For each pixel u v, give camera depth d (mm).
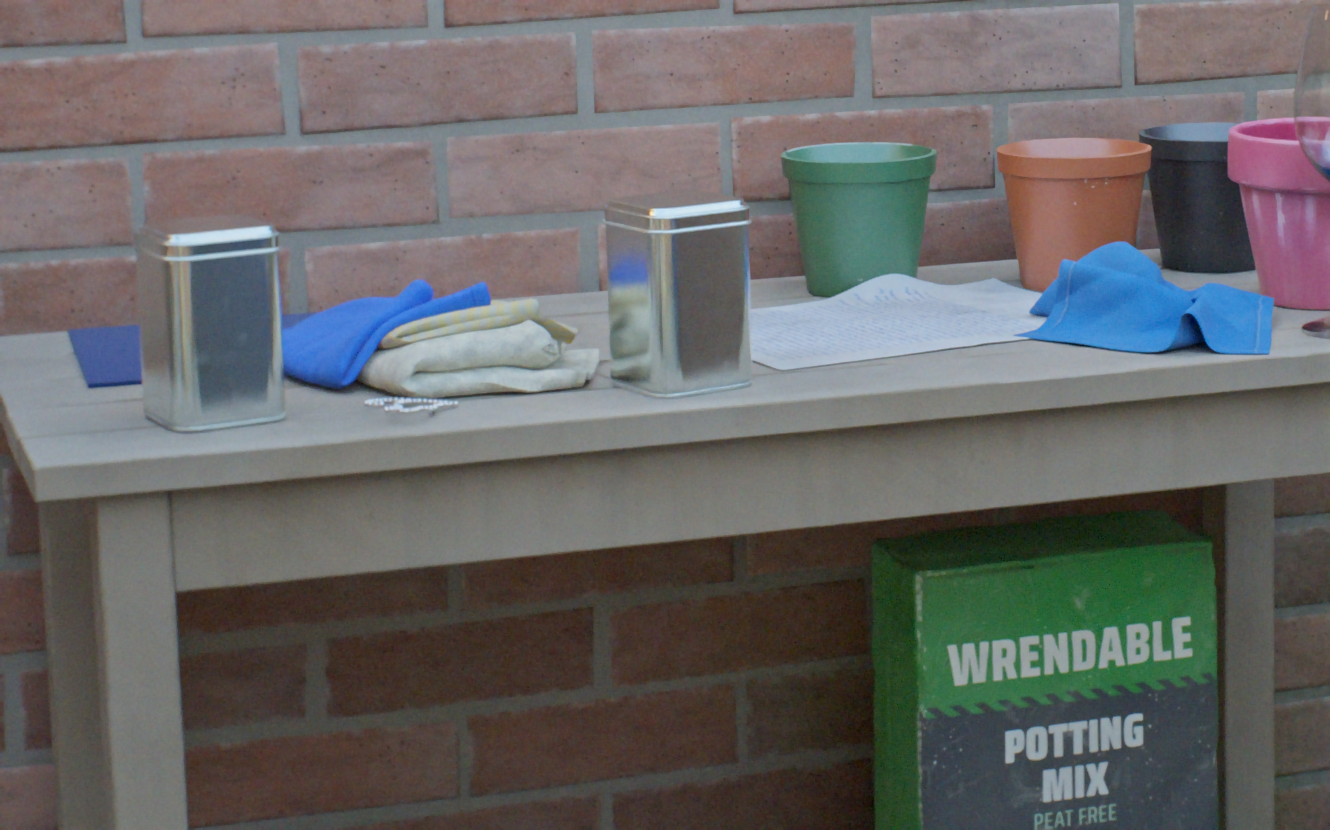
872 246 2469
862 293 2466
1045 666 2424
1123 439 2233
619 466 2107
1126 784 2458
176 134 2415
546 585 2558
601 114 2534
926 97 2629
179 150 2421
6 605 2411
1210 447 2258
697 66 2555
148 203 2415
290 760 2501
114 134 2399
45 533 2343
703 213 2123
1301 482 2788
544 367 2188
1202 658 2471
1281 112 2740
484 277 2514
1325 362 2251
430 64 2478
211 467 1984
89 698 2367
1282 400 2274
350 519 2047
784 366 2221
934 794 2404
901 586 2430
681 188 2563
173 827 2018
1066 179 2464
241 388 2049
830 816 2668
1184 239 2574
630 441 2078
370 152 2470
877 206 2461
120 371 2218
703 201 2141
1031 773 2429
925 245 2641
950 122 2636
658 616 2596
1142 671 2453
